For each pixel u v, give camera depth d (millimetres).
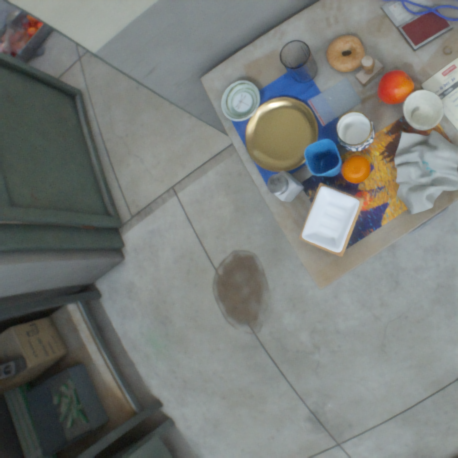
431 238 1684
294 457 1466
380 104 902
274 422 1504
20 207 1051
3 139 1136
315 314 1616
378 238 844
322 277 827
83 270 1404
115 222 1615
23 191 1126
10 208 1009
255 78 914
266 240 1677
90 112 1792
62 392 1319
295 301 1626
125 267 1634
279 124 890
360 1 955
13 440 1264
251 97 894
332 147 824
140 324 1579
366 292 1637
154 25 692
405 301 1631
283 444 1480
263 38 935
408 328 1607
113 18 598
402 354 1584
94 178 1653
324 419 1515
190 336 1579
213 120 1175
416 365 1574
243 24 885
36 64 1857
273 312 1614
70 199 1387
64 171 1428
